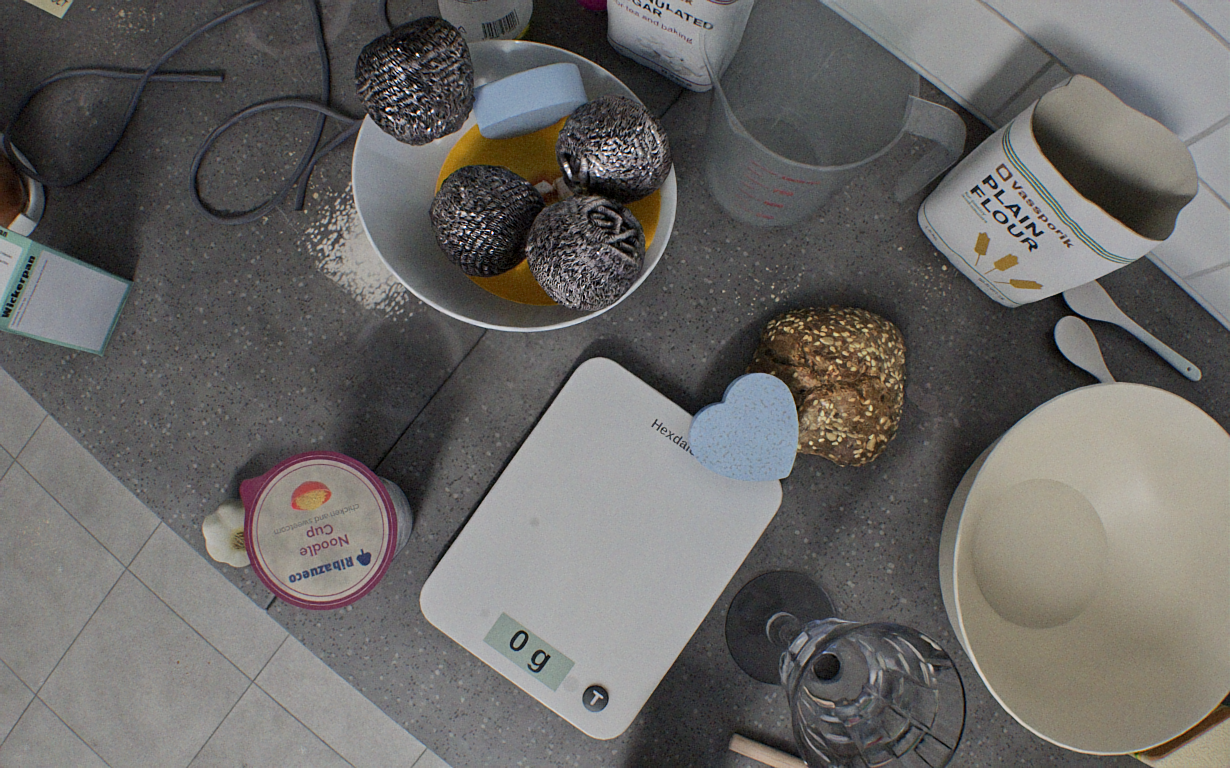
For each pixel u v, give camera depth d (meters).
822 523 0.555
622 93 0.518
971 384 0.565
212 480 0.555
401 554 0.551
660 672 0.526
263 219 0.574
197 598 1.434
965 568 0.537
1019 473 0.546
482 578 0.532
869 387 0.526
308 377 0.563
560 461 0.540
